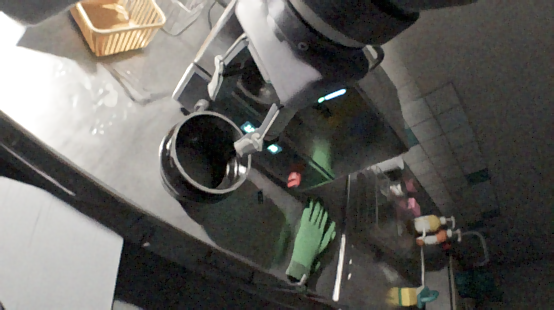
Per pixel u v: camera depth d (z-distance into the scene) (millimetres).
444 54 553
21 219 298
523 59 464
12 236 280
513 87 532
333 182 664
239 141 165
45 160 406
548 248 1071
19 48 258
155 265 1037
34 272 285
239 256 395
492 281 1126
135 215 476
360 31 54
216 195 313
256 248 423
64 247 331
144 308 926
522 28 413
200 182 399
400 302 703
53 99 279
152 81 403
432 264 1315
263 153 446
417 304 753
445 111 679
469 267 1579
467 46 511
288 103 85
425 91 659
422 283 890
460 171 848
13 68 247
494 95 576
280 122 117
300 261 436
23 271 274
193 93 372
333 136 364
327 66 69
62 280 310
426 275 1305
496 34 455
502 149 703
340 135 358
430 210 1092
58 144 269
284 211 502
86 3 346
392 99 385
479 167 796
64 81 296
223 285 1218
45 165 442
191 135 359
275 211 486
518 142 654
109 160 312
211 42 292
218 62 137
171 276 1065
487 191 878
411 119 747
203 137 374
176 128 286
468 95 612
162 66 427
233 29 270
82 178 397
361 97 295
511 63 488
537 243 1066
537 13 370
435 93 644
